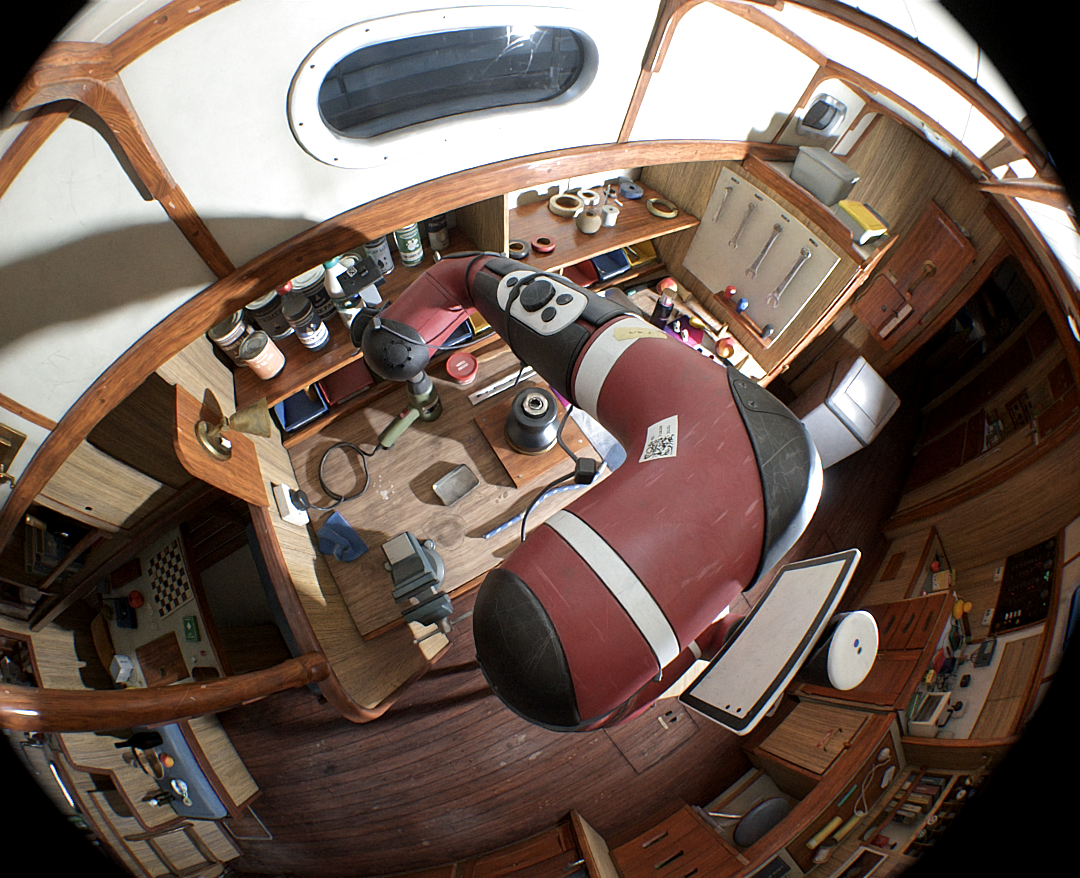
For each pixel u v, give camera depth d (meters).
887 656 0.819
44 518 0.551
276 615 1.051
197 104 0.166
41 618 0.394
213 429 0.497
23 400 0.185
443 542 0.836
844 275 0.646
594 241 0.901
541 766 1.185
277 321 0.718
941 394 1.755
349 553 0.792
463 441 0.949
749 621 0.382
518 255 0.858
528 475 0.889
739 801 0.923
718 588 0.136
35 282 0.130
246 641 1.135
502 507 0.876
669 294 0.993
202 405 0.527
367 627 0.737
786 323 0.897
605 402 0.244
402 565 0.736
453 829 0.989
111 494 0.528
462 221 0.886
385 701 0.594
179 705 0.175
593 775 1.152
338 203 0.407
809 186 0.688
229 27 0.113
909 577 1.101
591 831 0.939
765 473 0.147
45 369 0.209
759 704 0.229
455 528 0.851
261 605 1.392
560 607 0.134
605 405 0.245
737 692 0.274
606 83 0.401
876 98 0.453
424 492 0.888
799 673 0.235
